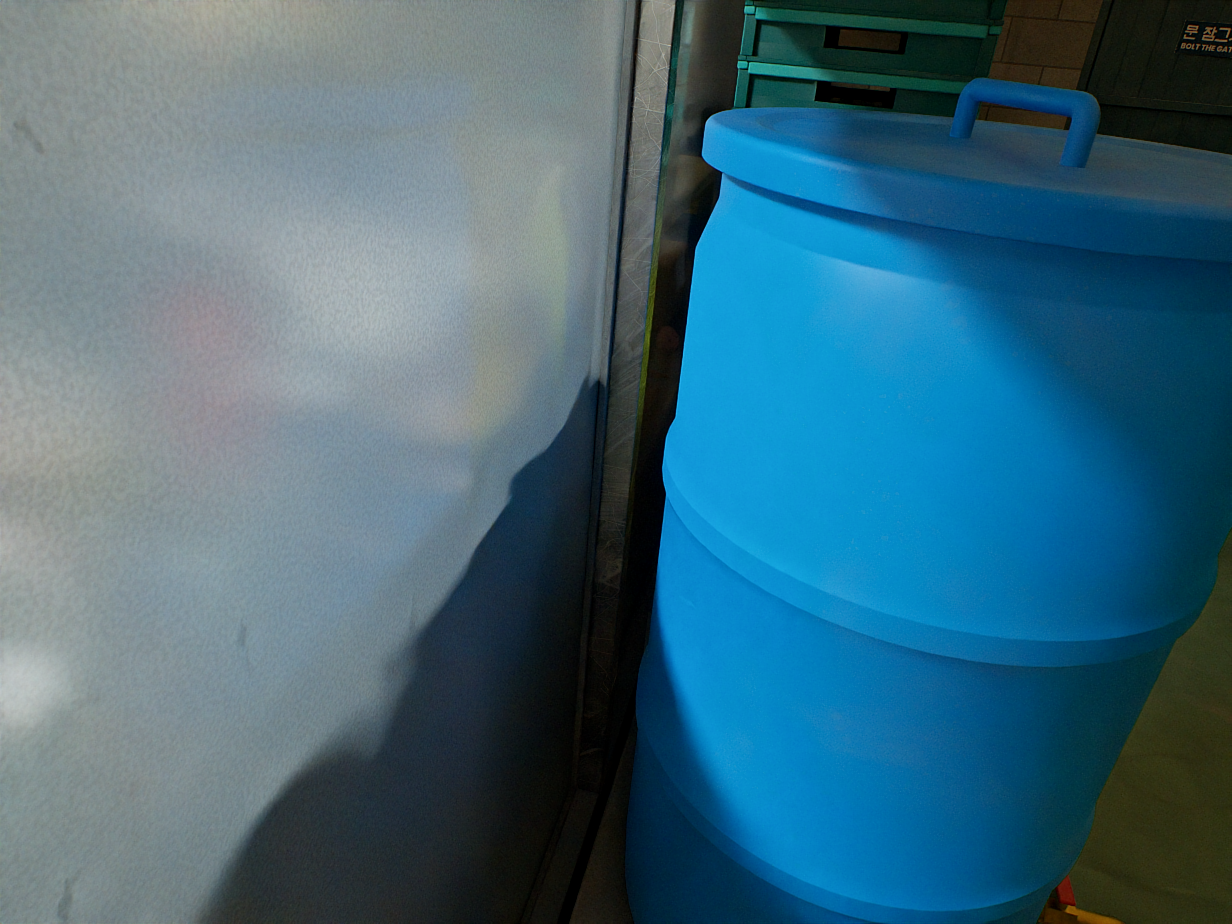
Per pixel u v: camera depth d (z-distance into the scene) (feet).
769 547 2.284
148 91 7.888
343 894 2.708
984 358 1.819
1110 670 2.214
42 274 3.028
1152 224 1.616
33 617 1.604
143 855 1.496
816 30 4.286
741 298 2.179
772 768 2.551
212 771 1.657
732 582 2.447
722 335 2.287
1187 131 13.561
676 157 5.258
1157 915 4.616
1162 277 1.730
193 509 2.177
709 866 2.905
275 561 2.013
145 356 2.641
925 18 4.101
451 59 14.888
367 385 2.702
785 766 2.516
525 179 3.691
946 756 2.303
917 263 1.846
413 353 2.840
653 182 3.207
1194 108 13.334
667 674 2.909
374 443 2.594
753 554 2.314
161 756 1.644
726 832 2.751
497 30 13.719
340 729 3.313
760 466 2.244
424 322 3.007
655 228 3.295
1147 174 2.092
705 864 2.919
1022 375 1.804
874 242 1.888
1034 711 2.227
